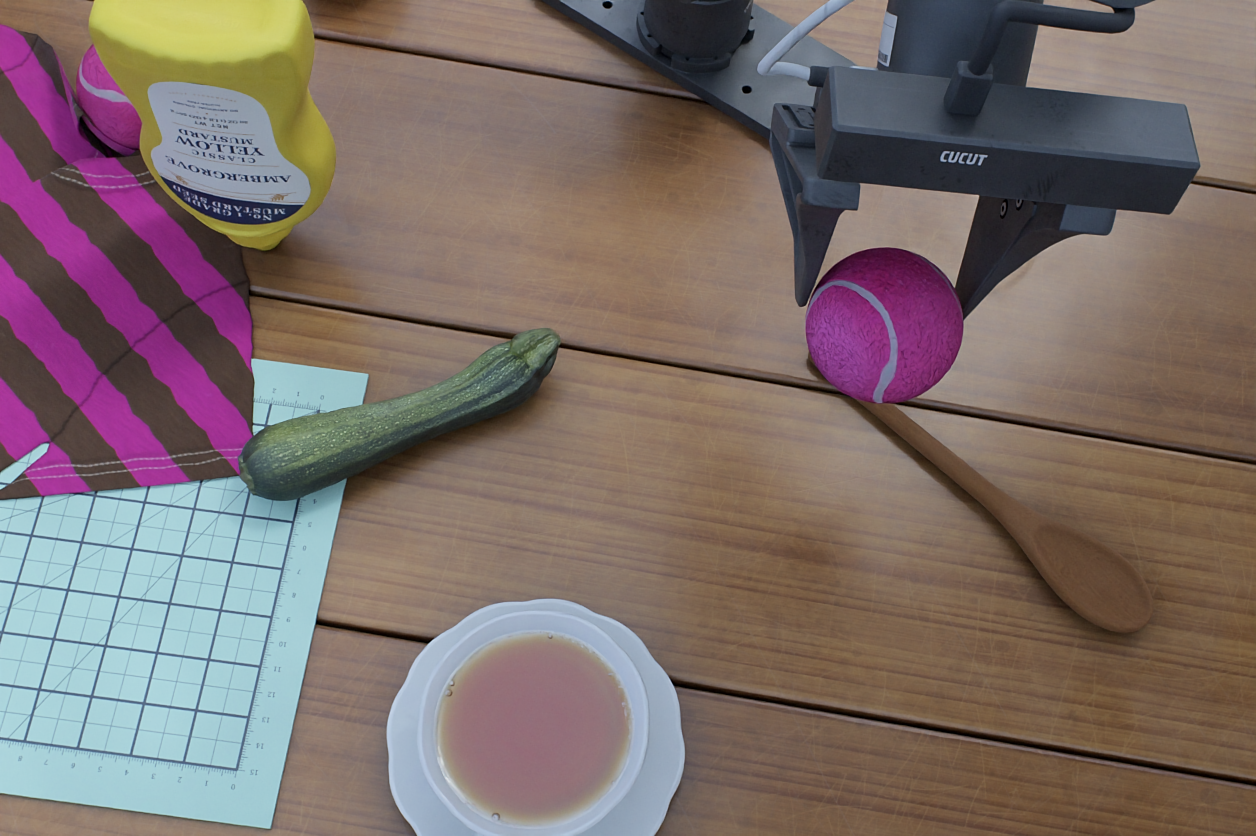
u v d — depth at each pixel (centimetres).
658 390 84.8
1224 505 83.8
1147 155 52.0
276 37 69.7
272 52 69.6
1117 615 80.0
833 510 82.4
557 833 69.1
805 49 93.4
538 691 72.4
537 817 70.1
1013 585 81.3
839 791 76.4
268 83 71.0
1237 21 97.4
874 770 77.0
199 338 84.2
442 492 81.7
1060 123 52.3
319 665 77.6
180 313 84.8
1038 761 77.6
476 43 93.5
